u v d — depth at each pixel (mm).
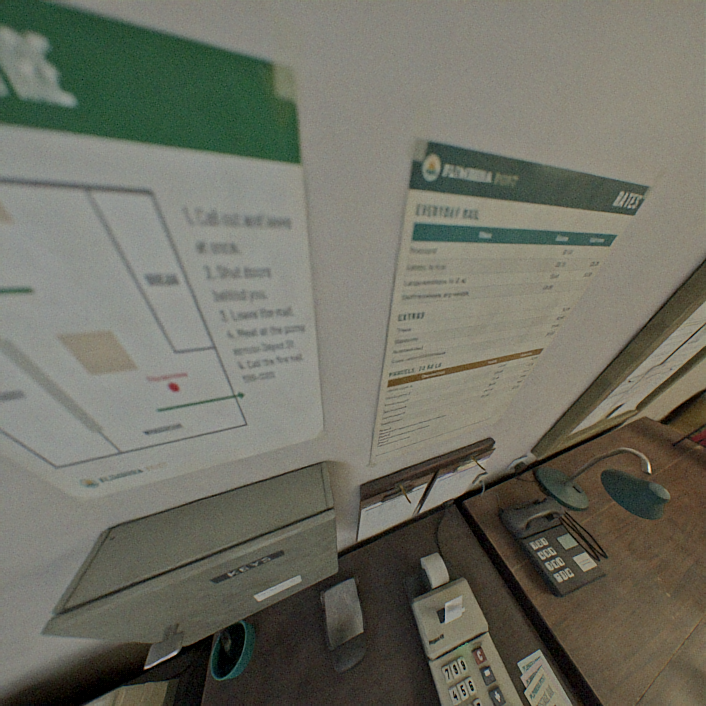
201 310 168
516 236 235
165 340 171
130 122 110
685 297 457
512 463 825
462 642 488
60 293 135
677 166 263
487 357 349
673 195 291
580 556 618
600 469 903
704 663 483
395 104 143
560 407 655
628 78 185
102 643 454
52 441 185
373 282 209
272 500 298
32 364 151
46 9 88
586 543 674
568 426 696
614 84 184
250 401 234
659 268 389
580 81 174
